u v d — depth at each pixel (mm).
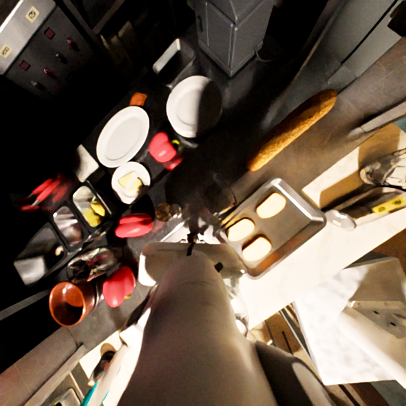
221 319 69
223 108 342
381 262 333
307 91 270
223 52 300
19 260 382
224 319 71
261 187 261
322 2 637
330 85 263
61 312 302
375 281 334
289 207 268
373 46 603
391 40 559
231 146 294
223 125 298
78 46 707
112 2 690
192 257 129
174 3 1071
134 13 1059
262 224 277
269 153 235
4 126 749
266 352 67
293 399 51
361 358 337
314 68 268
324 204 261
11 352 414
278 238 271
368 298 336
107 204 350
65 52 695
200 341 52
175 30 946
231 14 232
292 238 265
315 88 267
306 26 733
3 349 512
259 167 263
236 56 293
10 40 570
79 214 336
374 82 216
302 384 57
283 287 272
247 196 287
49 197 436
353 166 254
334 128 260
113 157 386
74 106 891
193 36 360
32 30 584
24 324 504
